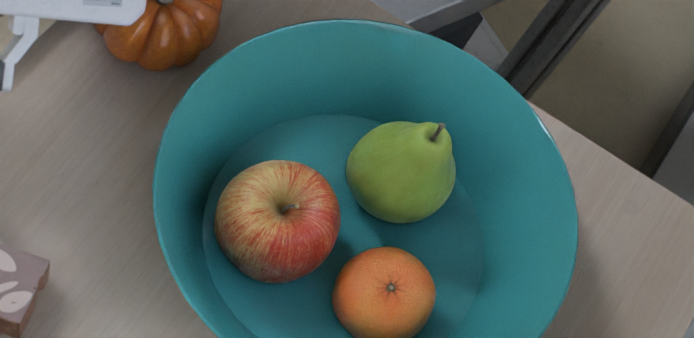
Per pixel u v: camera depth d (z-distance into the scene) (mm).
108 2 866
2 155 952
